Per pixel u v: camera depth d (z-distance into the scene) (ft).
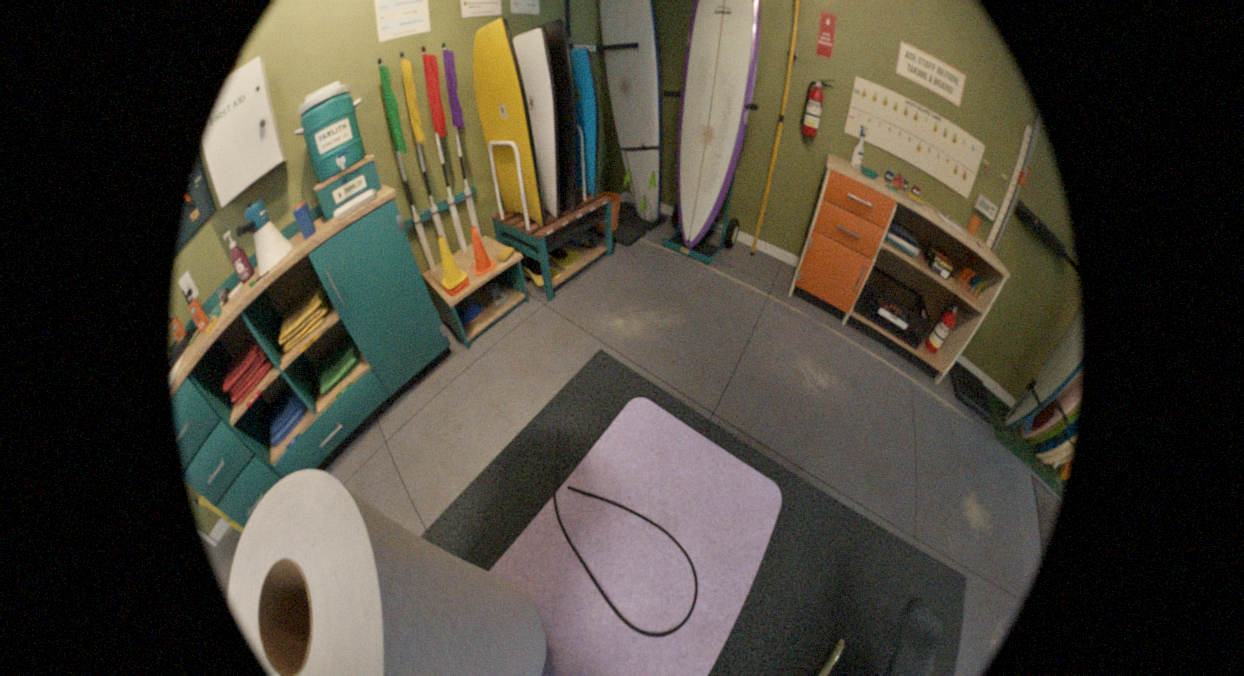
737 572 0.802
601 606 0.748
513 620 0.510
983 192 2.876
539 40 3.643
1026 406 2.594
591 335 5.410
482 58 3.556
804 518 0.907
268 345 2.025
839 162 4.558
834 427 4.003
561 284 6.501
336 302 2.758
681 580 0.800
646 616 0.727
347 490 0.254
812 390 4.521
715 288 6.446
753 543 0.862
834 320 5.799
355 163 2.661
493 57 3.420
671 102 7.087
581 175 6.259
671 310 5.902
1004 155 2.097
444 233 5.202
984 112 2.093
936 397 4.171
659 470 1.067
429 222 4.818
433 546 0.427
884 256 5.359
